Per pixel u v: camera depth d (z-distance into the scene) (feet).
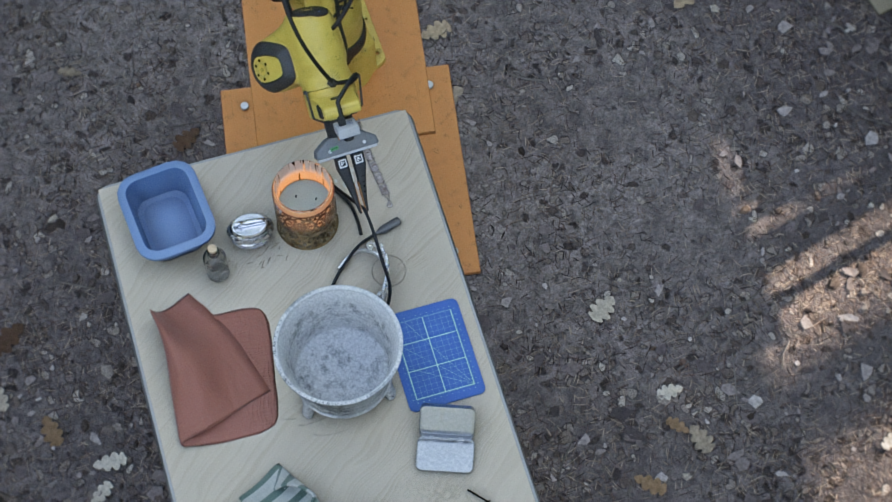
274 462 10.347
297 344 10.322
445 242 10.894
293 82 10.423
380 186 11.041
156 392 10.513
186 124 13.811
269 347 10.619
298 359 10.418
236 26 14.153
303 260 10.846
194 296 10.752
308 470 10.328
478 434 10.415
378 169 11.078
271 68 10.434
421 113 11.981
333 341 10.503
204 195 10.766
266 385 10.520
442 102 13.849
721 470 12.738
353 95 10.267
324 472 10.323
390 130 11.194
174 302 10.737
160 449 10.382
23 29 14.147
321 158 10.440
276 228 10.929
